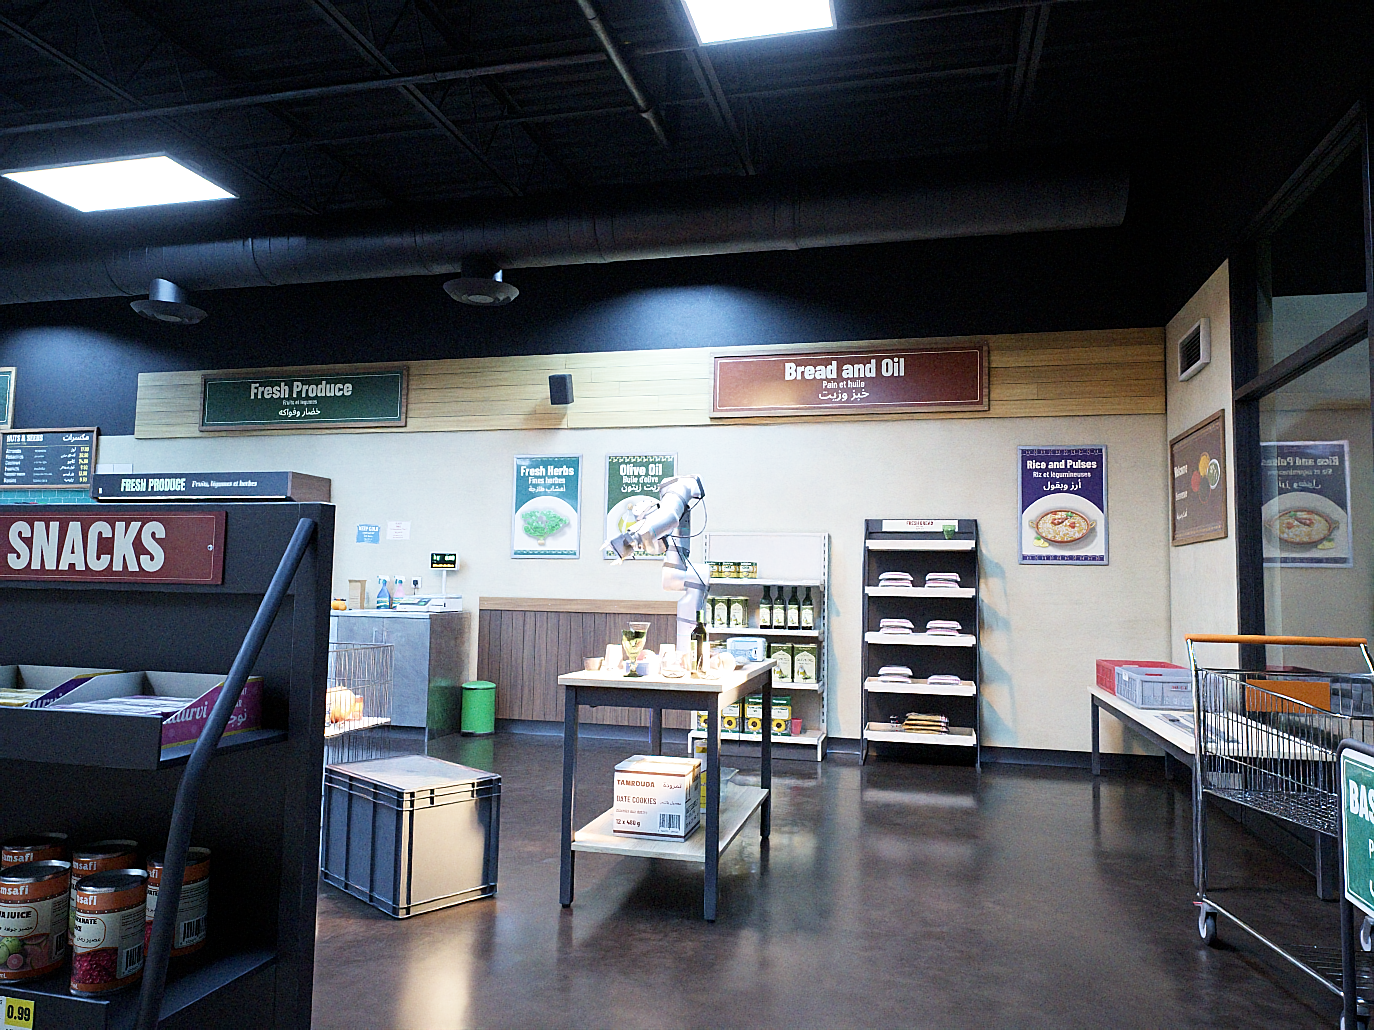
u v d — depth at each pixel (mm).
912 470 6572
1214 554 5174
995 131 6297
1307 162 3958
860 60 5561
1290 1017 2538
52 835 957
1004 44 5296
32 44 4525
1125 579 6181
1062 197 5041
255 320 8012
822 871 3771
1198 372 5475
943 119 6191
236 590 927
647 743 6755
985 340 6478
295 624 902
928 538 6496
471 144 5472
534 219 5759
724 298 7006
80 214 8098
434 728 6761
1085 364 6344
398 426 7577
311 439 7784
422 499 7489
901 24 5200
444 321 7567
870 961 2866
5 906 811
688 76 5702
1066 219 5128
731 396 6897
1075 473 6302
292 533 917
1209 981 2765
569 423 7216
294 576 912
